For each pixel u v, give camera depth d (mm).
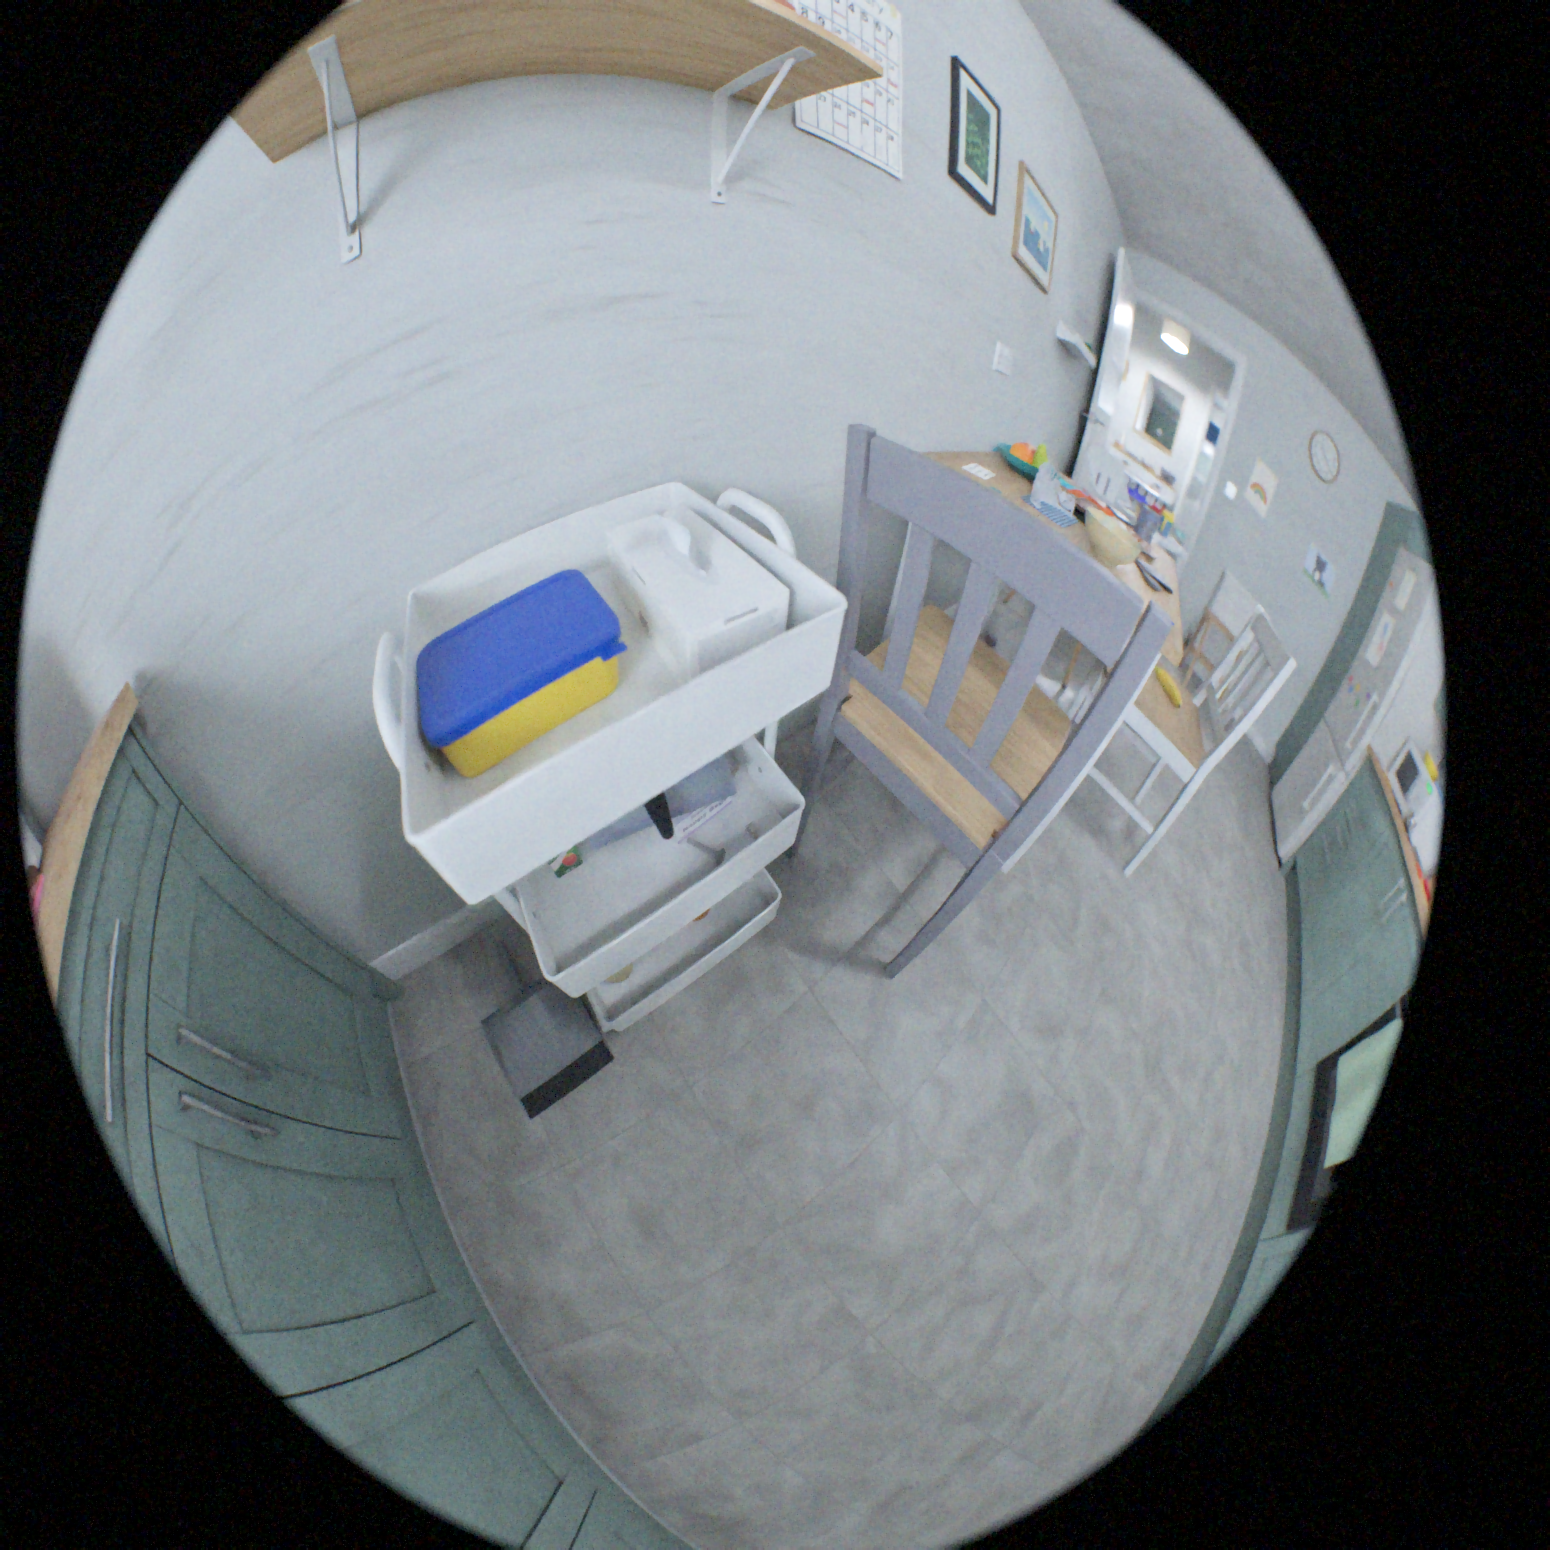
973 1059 706
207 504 159
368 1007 560
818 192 398
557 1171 568
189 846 205
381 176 116
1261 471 753
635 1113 667
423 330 276
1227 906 752
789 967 872
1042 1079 638
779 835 575
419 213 181
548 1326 332
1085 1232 347
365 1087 425
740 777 704
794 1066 738
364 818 539
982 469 829
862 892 981
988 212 518
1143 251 773
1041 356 1012
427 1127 555
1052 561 297
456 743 305
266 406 177
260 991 276
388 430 315
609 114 209
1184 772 683
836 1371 293
